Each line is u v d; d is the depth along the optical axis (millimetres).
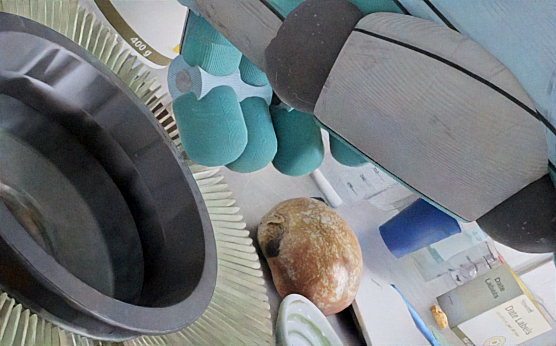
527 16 101
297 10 113
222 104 161
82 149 290
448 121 100
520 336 981
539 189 100
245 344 263
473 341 973
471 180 102
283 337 381
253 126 175
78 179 297
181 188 283
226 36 128
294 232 469
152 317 204
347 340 539
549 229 102
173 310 217
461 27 105
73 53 259
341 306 477
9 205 266
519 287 917
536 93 98
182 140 164
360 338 556
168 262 266
